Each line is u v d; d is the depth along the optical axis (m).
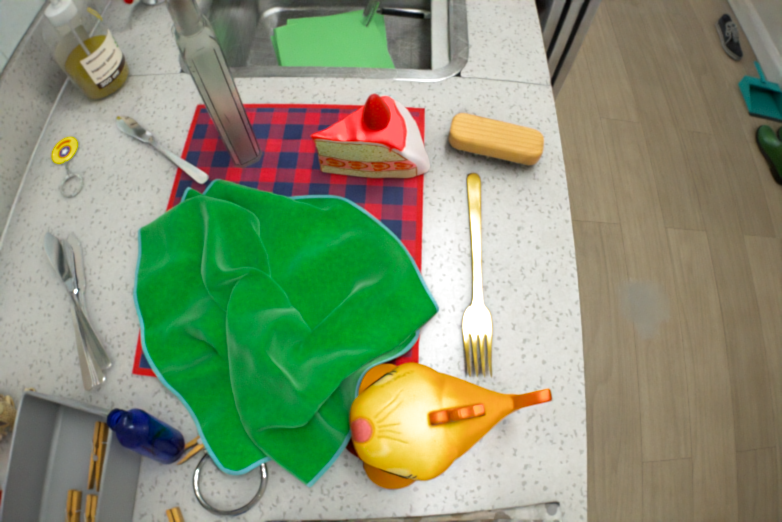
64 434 0.353
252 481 0.353
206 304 0.389
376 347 0.376
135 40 0.534
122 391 0.375
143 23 0.547
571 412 0.381
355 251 0.419
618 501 1.152
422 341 0.402
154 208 0.443
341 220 0.437
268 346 0.354
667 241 1.456
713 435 1.217
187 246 0.408
